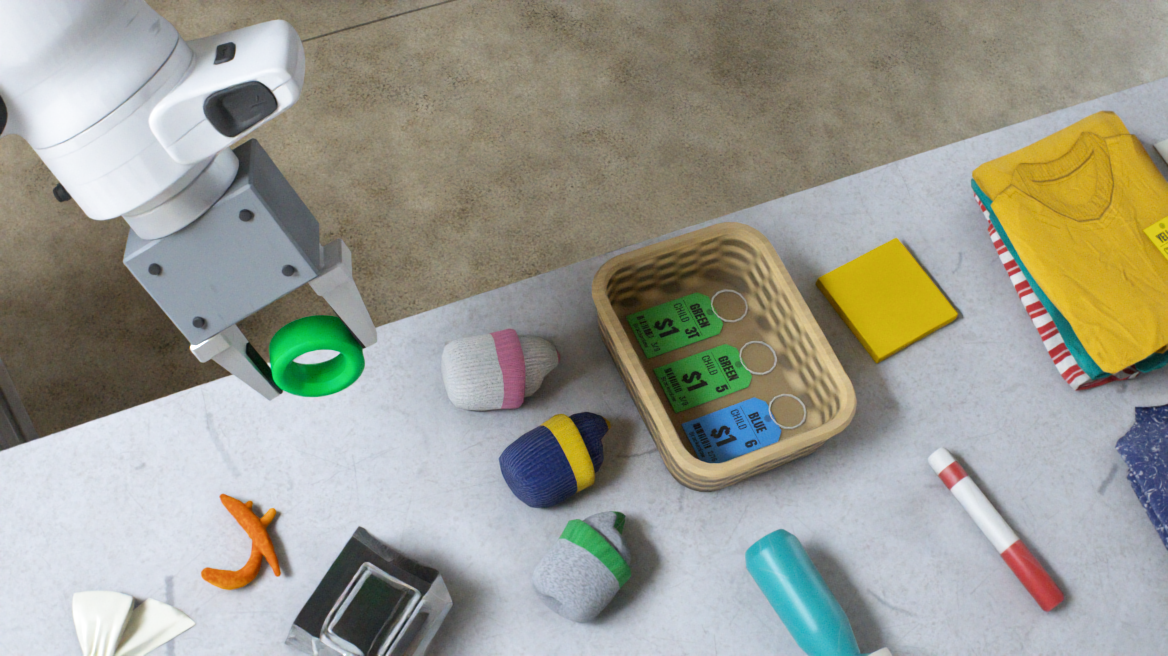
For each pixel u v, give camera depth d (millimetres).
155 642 910
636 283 1053
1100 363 1040
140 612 918
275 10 2266
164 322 1978
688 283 1078
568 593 920
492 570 962
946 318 1086
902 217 1139
